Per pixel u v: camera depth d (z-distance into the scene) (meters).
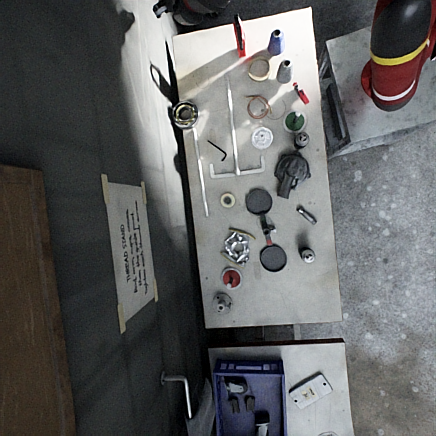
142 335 0.722
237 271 1.204
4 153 0.381
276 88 1.151
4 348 0.337
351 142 1.294
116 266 0.630
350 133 1.283
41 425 0.380
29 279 0.382
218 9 0.658
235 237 1.197
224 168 1.198
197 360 1.187
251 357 1.221
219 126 1.193
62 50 0.524
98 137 0.617
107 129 0.658
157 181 0.941
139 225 0.767
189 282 1.189
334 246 1.148
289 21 1.130
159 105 1.049
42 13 0.487
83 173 0.551
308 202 1.154
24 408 0.358
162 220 0.948
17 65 0.419
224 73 1.179
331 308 1.161
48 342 0.402
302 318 1.181
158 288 0.855
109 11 0.728
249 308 1.212
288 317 1.189
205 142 1.205
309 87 1.132
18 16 0.438
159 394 0.784
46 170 0.454
